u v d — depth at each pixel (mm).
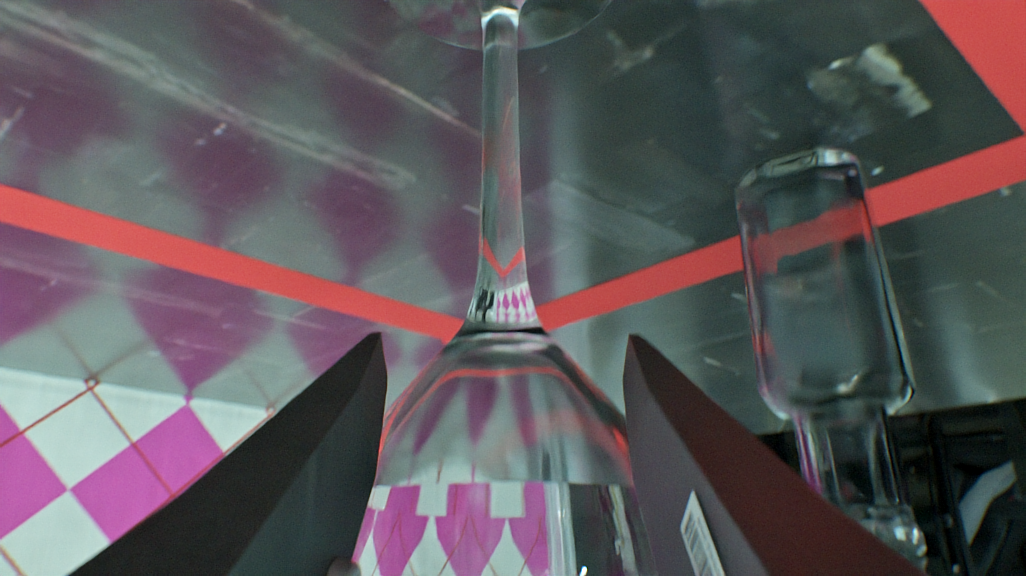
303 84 211
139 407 531
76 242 307
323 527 85
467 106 220
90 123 229
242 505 71
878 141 239
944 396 551
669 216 286
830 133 234
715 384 522
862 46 197
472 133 233
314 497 81
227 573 63
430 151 243
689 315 390
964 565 3478
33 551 466
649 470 94
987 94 217
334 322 400
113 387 523
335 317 393
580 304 374
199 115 225
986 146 242
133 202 276
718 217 287
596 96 216
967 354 453
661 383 92
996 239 305
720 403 576
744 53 199
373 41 194
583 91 214
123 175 258
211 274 338
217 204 277
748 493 72
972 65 204
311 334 419
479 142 238
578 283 349
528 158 247
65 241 307
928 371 489
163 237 303
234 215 285
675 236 302
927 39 195
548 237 303
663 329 411
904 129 233
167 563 64
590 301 370
